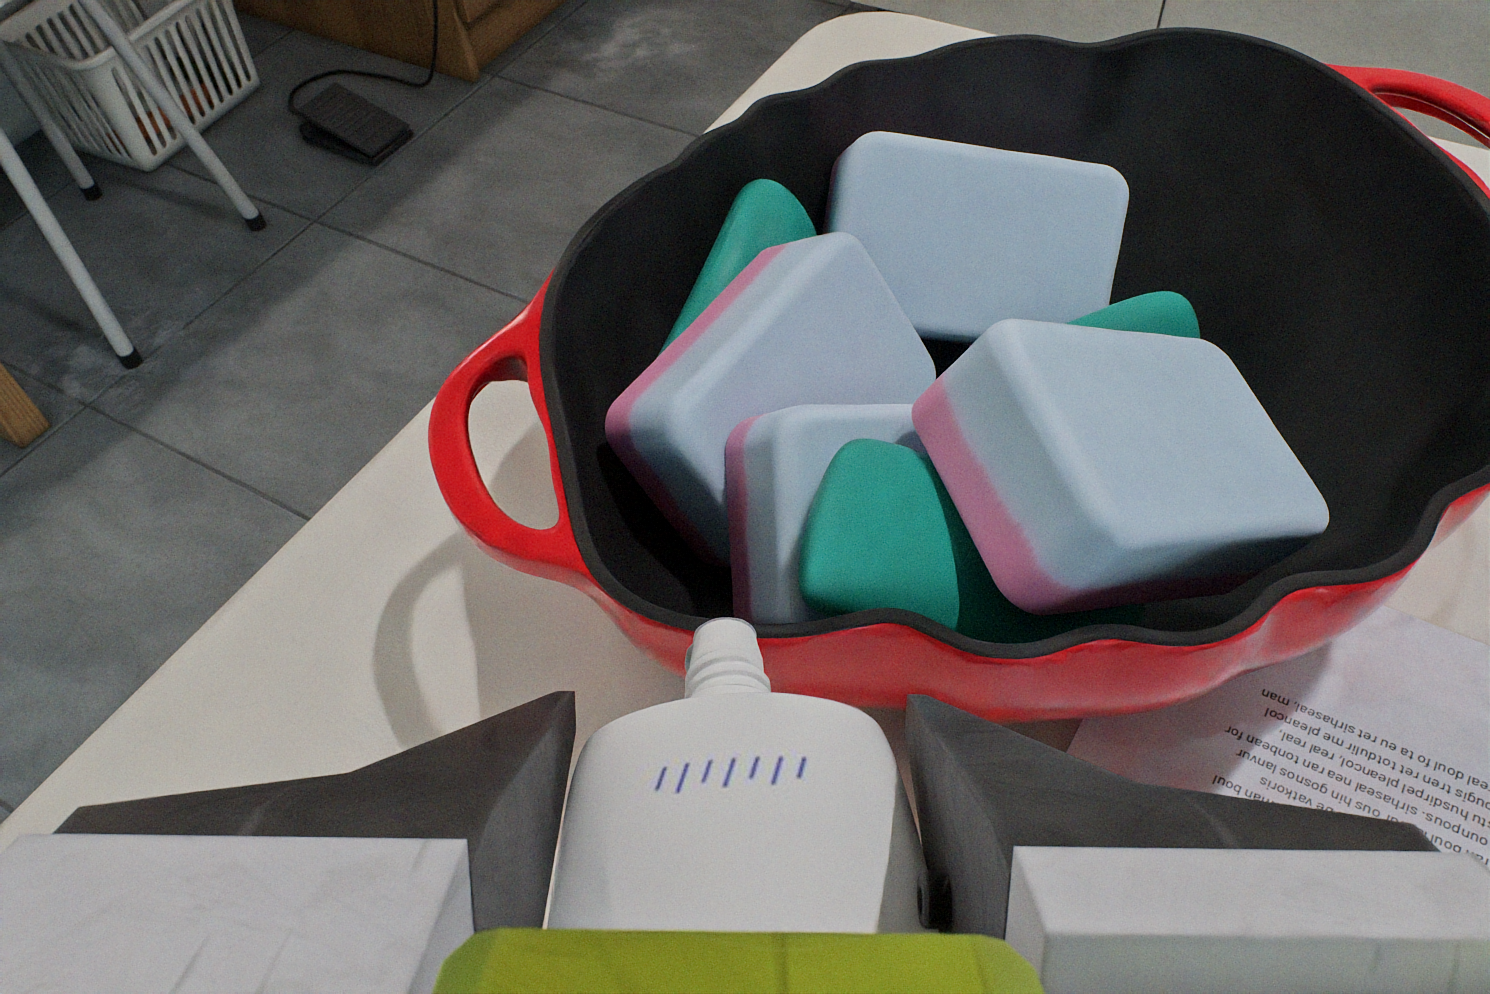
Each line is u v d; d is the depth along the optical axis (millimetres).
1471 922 89
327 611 365
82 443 1457
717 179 368
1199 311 391
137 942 86
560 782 149
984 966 67
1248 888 93
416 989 84
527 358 306
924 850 144
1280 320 372
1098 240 363
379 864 95
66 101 1741
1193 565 260
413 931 88
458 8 1794
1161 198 395
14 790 1167
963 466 258
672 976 66
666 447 299
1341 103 352
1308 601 248
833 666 257
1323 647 332
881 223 358
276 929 88
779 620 277
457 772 120
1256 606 241
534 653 350
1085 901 91
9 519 1388
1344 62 1458
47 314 1614
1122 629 241
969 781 118
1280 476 275
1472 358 310
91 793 333
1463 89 345
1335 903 91
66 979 83
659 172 349
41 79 1722
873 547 256
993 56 381
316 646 358
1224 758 313
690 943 68
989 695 253
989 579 266
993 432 251
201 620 1278
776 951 68
